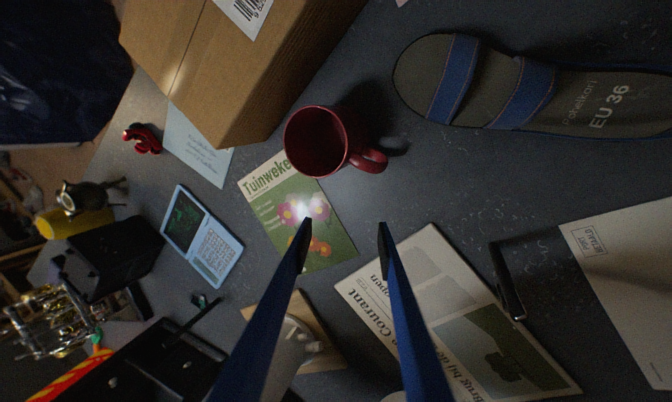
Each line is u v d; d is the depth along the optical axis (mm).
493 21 276
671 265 284
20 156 2371
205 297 634
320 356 524
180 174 534
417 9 297
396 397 271
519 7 266
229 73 291
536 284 338
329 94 365
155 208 602
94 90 1443
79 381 578
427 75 300
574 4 253
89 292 565
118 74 1490
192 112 329
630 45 249
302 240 117
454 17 287
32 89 1310
